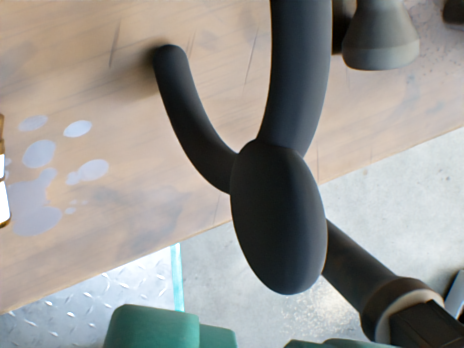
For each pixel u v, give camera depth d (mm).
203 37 333
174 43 330
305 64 192
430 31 370
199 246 1154
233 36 338
